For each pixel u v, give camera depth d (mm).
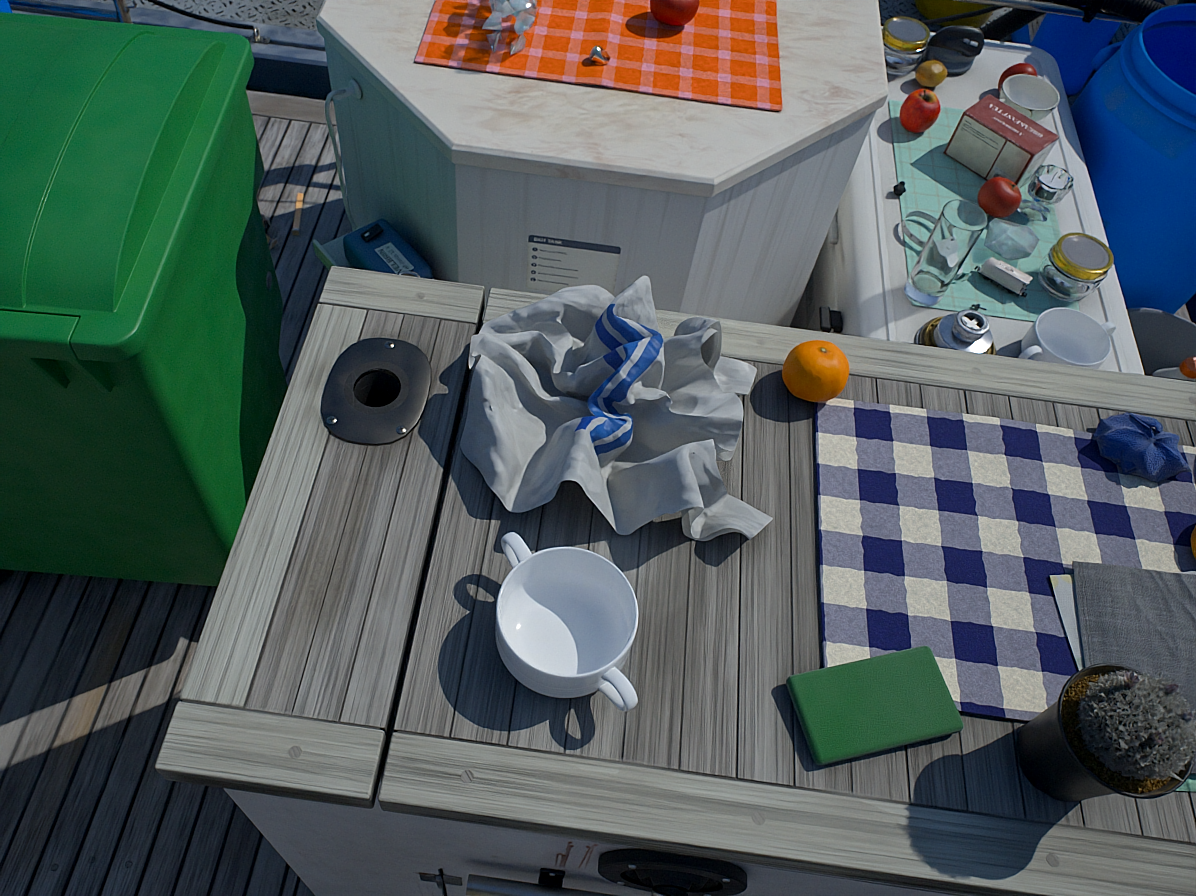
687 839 679
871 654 762
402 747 702
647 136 1166
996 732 737
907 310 1430
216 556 1399
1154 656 762
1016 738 735
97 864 1390
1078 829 701
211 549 1381
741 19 1310
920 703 729
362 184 1439
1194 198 1649
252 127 1317
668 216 1189
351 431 848
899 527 828
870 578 800
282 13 2559
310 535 793
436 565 785
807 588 795
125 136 1042
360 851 974
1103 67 1747
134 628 1590
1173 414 923
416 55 1226
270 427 1531
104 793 1445
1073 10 1885
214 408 1259
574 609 765
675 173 1133
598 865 846
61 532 1364
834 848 682
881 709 725
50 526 1351
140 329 972
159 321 1056
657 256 1247
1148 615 782
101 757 1473
